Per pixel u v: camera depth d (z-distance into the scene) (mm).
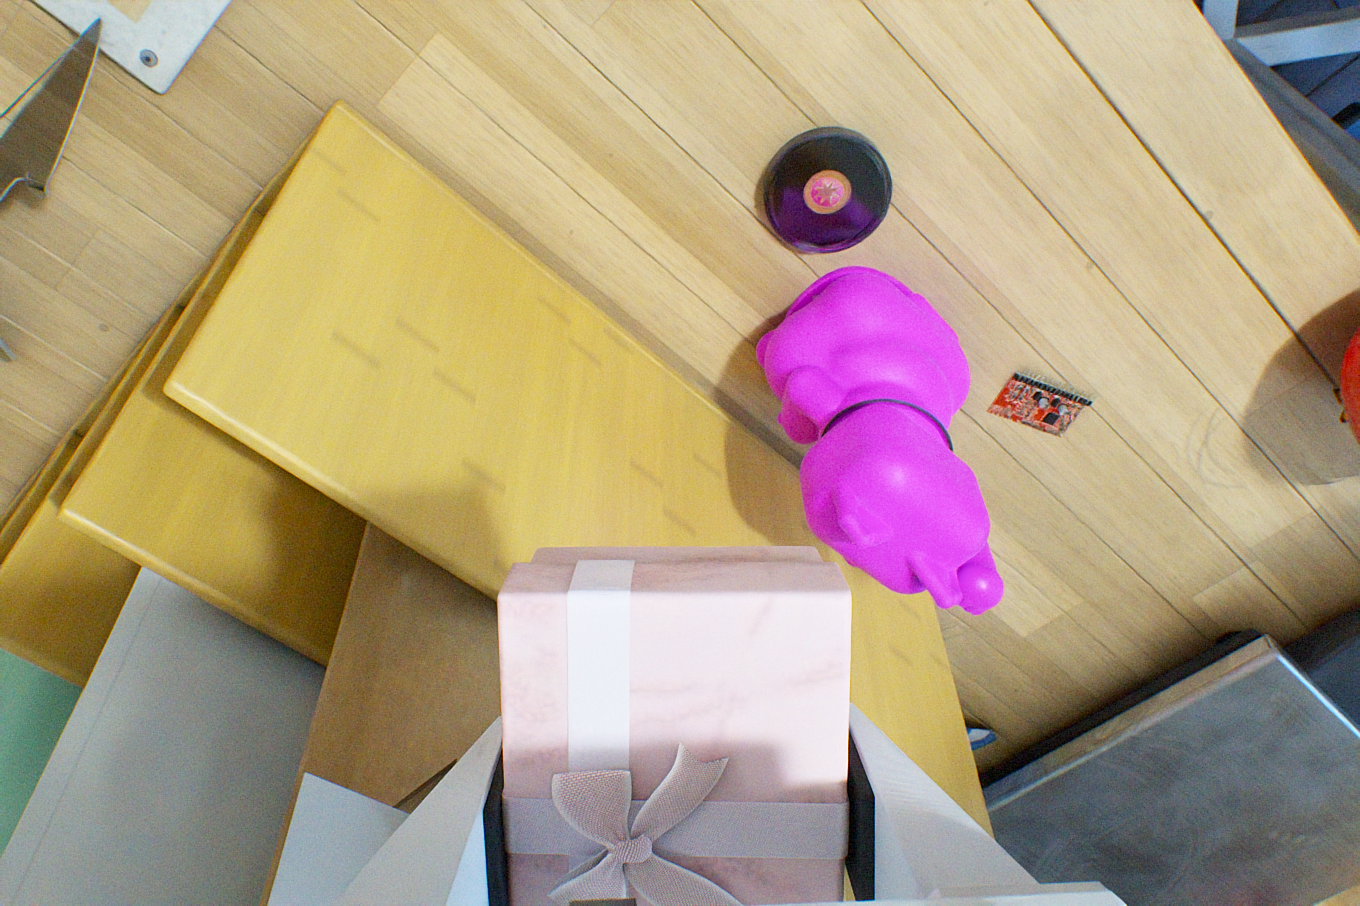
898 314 482
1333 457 581
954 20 443
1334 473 587
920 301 506
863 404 453
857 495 418
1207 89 462
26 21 436
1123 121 470
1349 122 1260
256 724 345
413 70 451
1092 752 663
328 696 311
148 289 508
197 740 328
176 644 348
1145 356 540
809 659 167
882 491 414
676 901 173
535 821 172
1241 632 646
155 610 355
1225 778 678
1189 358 542
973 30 445
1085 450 575
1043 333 532
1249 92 463
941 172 481
